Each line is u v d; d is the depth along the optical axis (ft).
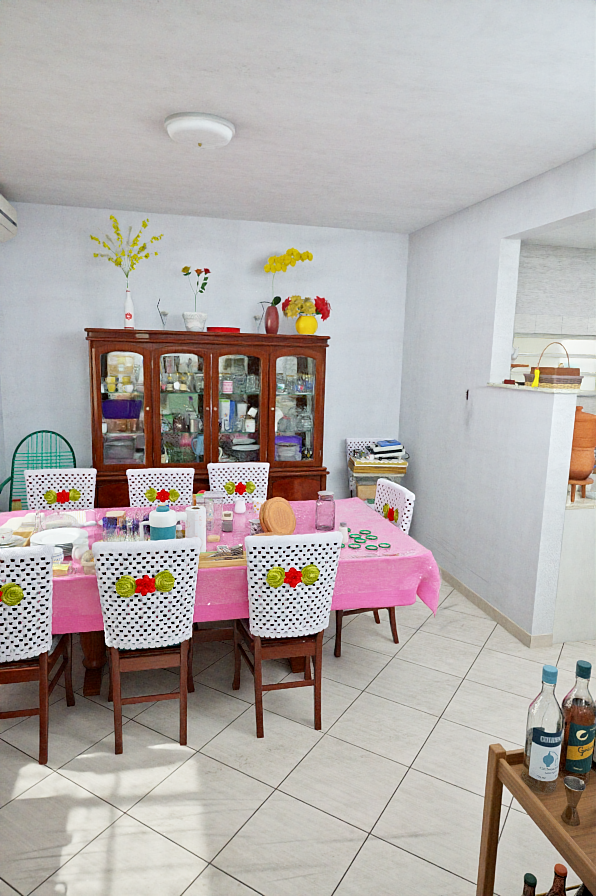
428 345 16.063
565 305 18.838
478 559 13.717
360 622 12.788
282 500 10.386
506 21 6.230
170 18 6.339
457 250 14.453
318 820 7.334
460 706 9.807
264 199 13.744
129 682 10.257
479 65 7.182
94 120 9.238
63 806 7.450
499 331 12.997
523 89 7.791
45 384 15.453
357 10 6.102
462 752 8.666
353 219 15.541
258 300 16.442
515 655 11.540
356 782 8.002
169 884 6.402
